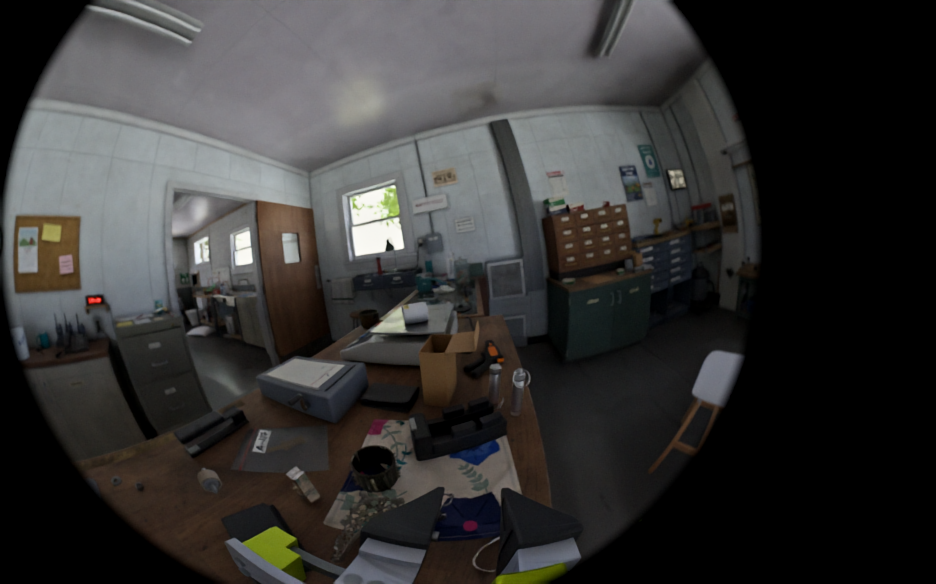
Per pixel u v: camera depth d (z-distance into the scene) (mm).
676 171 904
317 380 395
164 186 1203
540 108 1771
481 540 60
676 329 683
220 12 507
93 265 608
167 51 546
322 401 331
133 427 380
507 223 2027
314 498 139
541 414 908
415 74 1406
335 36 954
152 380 632
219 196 1744
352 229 2813
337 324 2879
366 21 867
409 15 836
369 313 980
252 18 644
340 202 2817
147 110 876
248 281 3618
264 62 1016
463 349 337
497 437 219
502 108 1869
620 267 1270
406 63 1277
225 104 1274
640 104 1070
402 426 306
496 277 1970
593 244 1392
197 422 220
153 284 1062
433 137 2323
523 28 806
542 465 136
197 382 901
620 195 1437
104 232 712
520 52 1048
